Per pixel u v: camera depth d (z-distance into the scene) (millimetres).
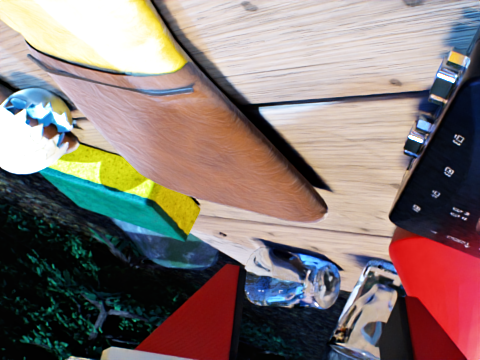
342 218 454
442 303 390
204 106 315
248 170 361
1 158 423
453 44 228
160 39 280
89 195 534
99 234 6800
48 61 329
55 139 427
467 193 253
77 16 272
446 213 281
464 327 385
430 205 281
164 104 317
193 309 169
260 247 633
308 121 331
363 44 249
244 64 300
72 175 518
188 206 548
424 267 393
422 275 397
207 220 613
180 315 166
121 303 6652
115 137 394
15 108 446
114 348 149
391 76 263
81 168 520
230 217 570
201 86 306
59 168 523
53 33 295
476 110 201
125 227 4150
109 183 511
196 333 163
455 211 275
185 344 159
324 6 236
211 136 336
